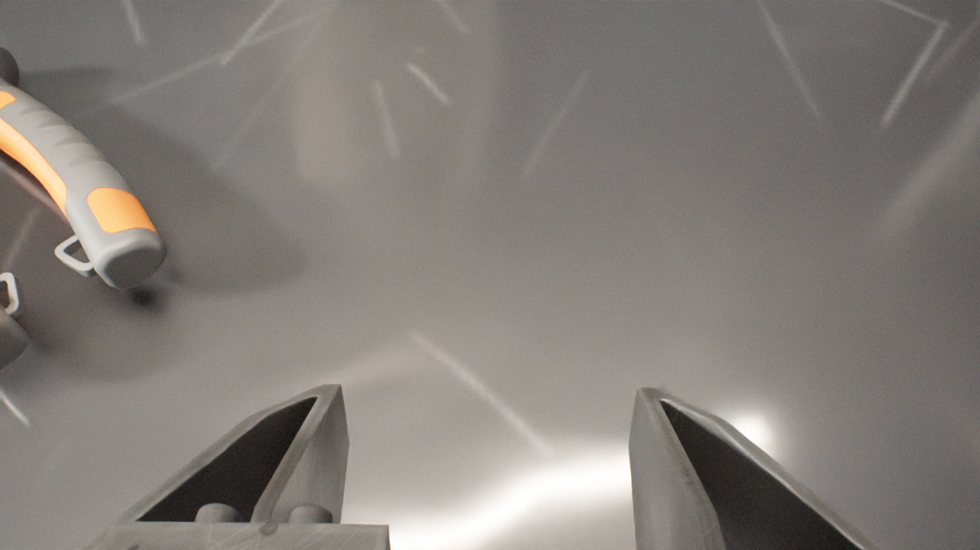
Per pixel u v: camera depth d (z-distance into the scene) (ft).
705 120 0.962
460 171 0.910
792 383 0.794
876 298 0.847
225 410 0.758
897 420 0.779
